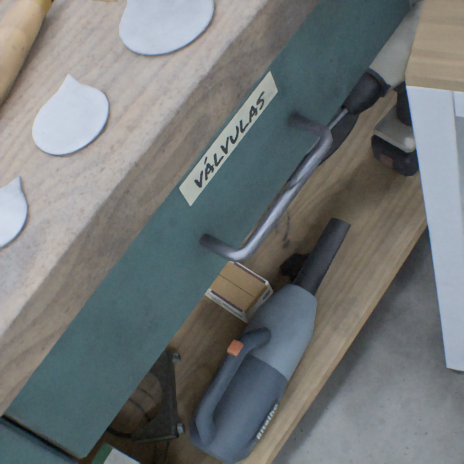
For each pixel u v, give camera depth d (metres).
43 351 0.429
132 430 1.103
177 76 0.449
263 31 0.471
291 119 0.624
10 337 0.403
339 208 1.187
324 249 1.102
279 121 0.614
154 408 1.111
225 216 0.608
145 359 0.600
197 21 0.462
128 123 0.441
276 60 0.576
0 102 0.467
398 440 1.180
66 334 0.511
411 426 1.185
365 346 1.271
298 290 1.062
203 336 1.146
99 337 0.542
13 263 0.416
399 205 1.161
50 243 0.415
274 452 1.038
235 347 0.960
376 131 1.160
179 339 1.154
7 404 0.421
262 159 0.617
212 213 0.592
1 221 0.428
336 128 1.251
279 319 1.032
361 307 1.099
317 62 0.623
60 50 0.489
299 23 0.498
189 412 1.093
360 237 1.153
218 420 0.981
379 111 1.253
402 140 1.135
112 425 1.115
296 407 1.054
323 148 0.602
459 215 0.792
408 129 1.142
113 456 1.010
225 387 0.955
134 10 0.483
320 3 0.591
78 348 0.528
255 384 0.997
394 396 1.216
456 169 0.723
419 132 0.693
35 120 0.459
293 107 0.622
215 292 1.135
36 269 0.410
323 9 0.598
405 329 1.265
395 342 1.259
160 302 0.585
